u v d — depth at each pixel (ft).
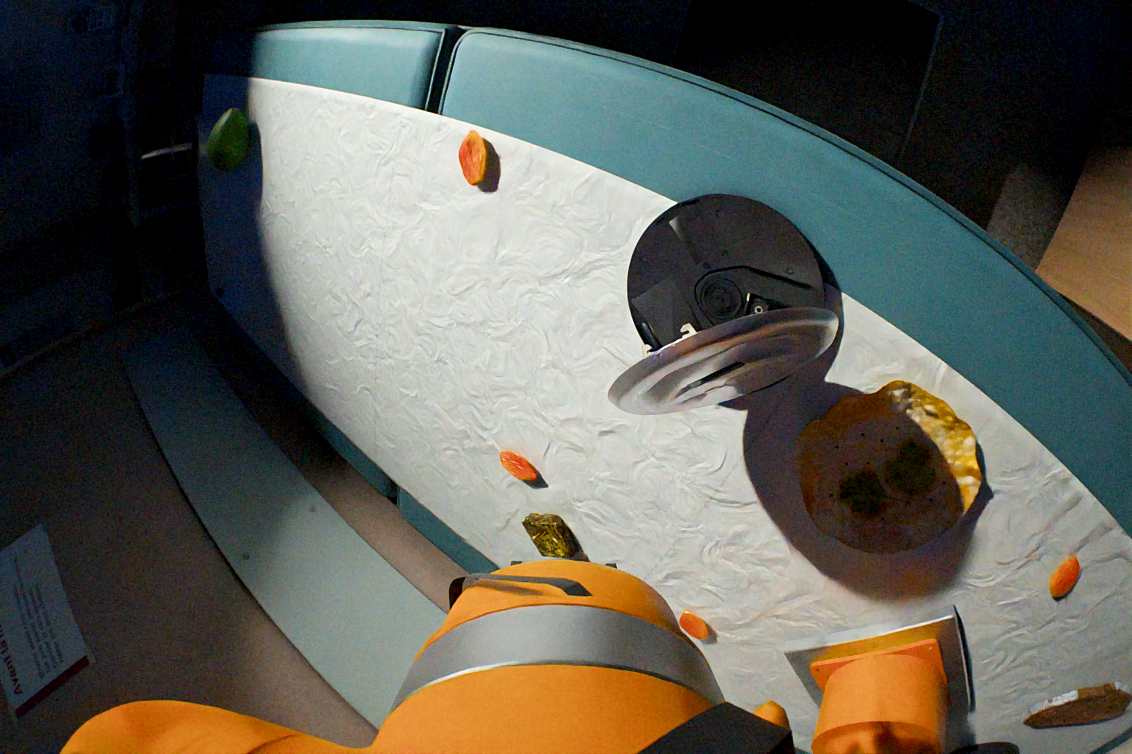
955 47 1.555
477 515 1.757
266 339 2.274
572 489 1.404
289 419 2.530
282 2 4.039
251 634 1.510
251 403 2.506
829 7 1.443
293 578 1.776
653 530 1.302
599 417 1.231
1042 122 1.410
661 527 1.281
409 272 1.387
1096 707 0.526
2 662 0.577
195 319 2.878
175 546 1.626
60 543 1.232
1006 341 0.619
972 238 0.602
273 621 1.581
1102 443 0.518
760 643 1.275
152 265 3.112
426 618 1.877
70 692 0.783
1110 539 0.527
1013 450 0.669
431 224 1.256
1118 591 0.512
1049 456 0.615
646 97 0.816
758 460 1.034
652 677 0.213
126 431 1.926
